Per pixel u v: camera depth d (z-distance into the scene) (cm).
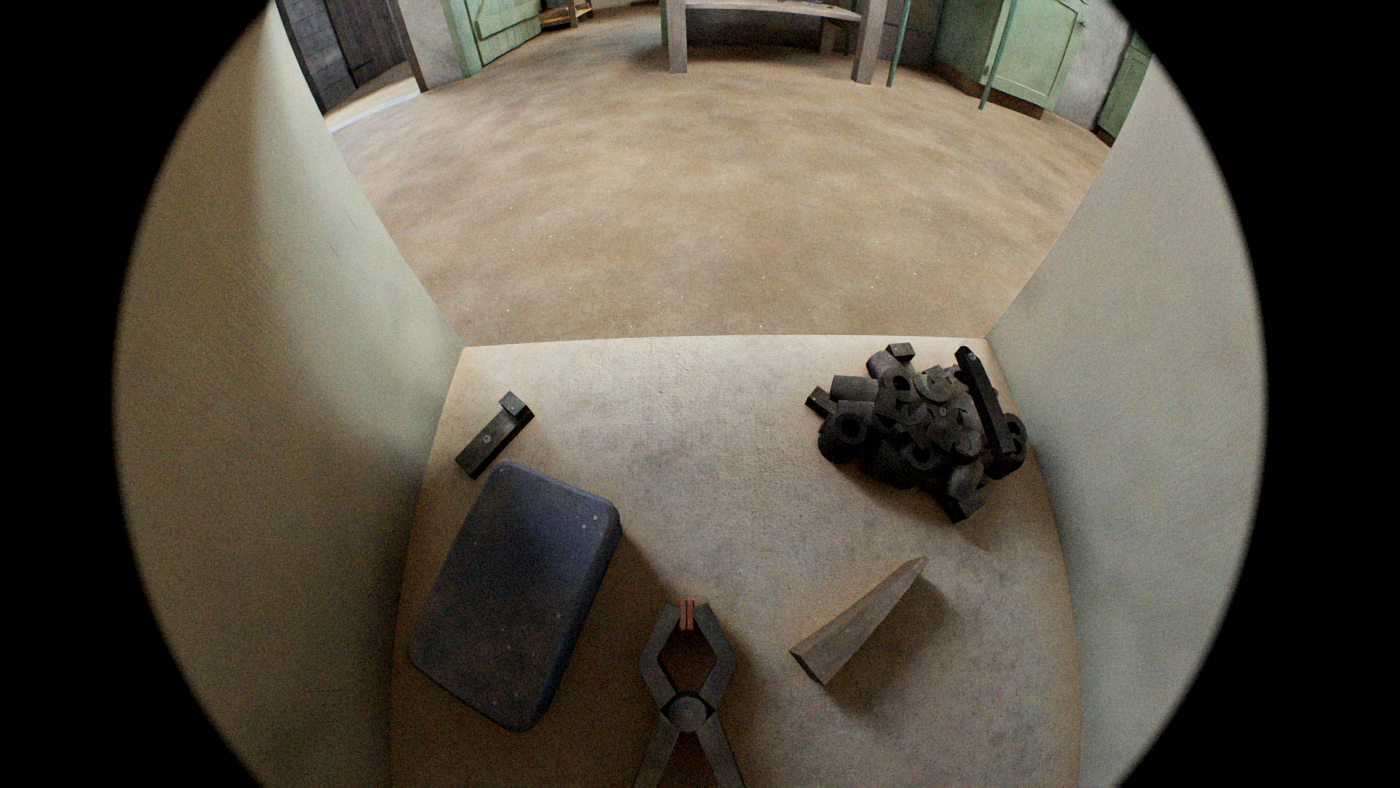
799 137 76.1
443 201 68.4
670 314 48.1
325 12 152.2
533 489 22.5
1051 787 12.4
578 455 28.3
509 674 17.0
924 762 16.2
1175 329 12.5
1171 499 12.6
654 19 198.5
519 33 172.3
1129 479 16.4
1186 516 11.2
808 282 50.7
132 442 5.3
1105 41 80.4
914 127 85.0
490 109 101.1
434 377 29.5
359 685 16.2
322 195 15.8
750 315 47.7
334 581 16.8
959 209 62.4
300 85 11.3
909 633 20.9
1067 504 22.3
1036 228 61.3
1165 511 13.0
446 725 18.1
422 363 27.8
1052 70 89.4
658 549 24.7
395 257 23.7
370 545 20.6
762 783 16.7
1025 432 26.0
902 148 75.9
